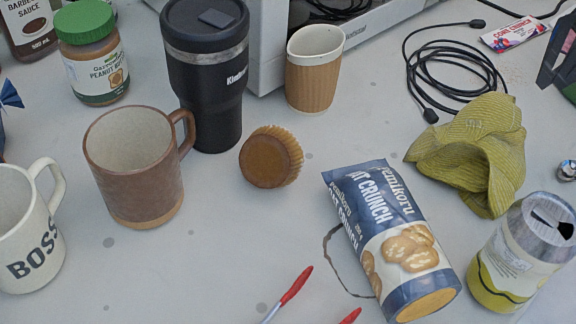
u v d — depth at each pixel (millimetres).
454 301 441
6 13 543
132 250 451
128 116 447
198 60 420
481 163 506
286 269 451
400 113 597
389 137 570
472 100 572
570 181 547
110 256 445
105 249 449
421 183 529
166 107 575
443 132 559
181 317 413
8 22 552
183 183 505
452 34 720
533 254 354
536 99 639
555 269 362
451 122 568
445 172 515
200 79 437
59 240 419
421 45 694
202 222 477
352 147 555
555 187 539
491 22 754
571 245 345
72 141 531
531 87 655
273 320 418
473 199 515
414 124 587
